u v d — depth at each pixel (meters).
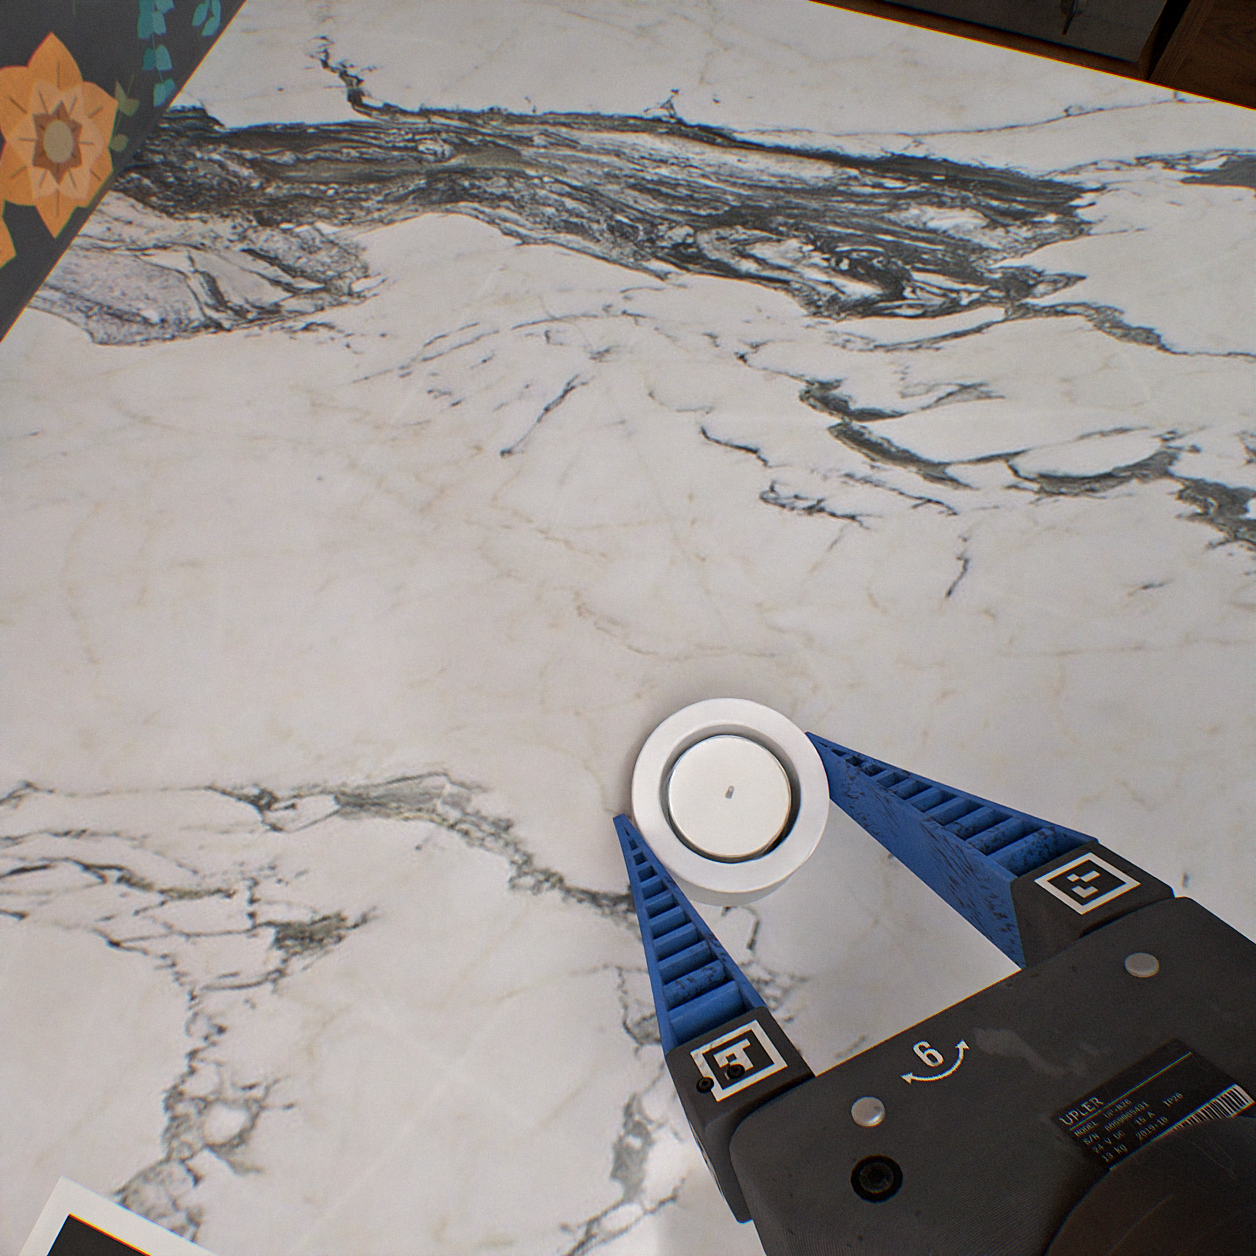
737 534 0.384
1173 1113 0.158
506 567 0.380
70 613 0.374
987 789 0.347
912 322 0.421
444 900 0.335
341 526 0.387
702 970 0.234
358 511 0.389
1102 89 0.471
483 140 0.460
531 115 0.466
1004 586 0.376
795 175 0.451
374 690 0.362
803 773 0.315
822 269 0.431
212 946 0.329
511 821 0.344
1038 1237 0.148
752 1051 0.205
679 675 0.364
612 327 0.421
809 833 0.308
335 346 0.418
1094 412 0.404
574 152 0.457
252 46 0.484
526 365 0.414
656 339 0.418
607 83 0.473
